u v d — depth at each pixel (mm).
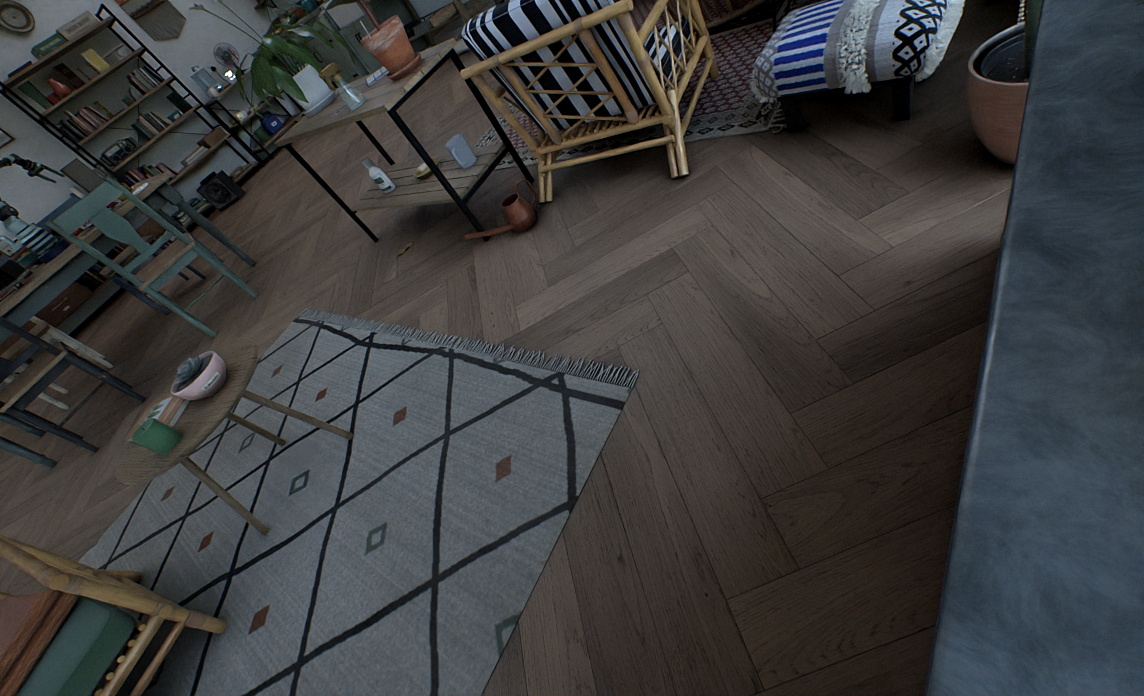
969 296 1059
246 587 1537
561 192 2184
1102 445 107
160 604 1349
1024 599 98
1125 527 98
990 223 1141
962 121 1369
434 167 1984
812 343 1162
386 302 2310
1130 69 163
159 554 1875
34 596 1313
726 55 2248
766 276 1351
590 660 962
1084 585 96
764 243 1430
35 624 1273
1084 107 162
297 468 1805
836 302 1200
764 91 1574
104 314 5094
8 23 4763
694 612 930
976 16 1619
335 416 1901
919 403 973
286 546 1569
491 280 1999
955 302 1065
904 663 756
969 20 1622
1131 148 146
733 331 1288
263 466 1918
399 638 1178
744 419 1123
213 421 1362
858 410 1019
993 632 97
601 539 1104
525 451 1356
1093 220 138
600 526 1124
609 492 1166
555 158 2216
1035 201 149
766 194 1556
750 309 1307
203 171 6030
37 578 1202
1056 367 120
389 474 1554
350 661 1202
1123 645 89
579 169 2240
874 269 1208
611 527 1110
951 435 914
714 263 1474
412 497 1446
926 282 1124
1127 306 121
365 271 2650
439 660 1098
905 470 914
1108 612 92
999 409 120
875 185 1372
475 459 1423
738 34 2323
